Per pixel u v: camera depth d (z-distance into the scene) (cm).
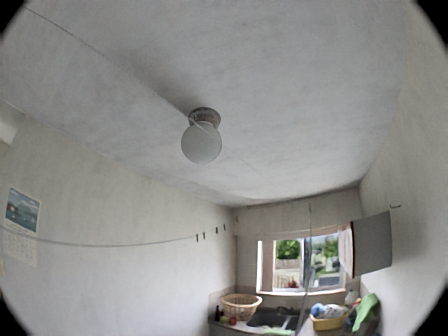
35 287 23.3
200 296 134.9
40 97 38.8
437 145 14.8
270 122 64.3
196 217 164.6
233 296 166.3
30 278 23.4
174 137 76.9
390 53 21.0
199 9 26.0
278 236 185.0
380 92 37.0
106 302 62.5
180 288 119.6
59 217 59.1
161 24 28.9
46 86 35.2
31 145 47.6
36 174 50.0
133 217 106.4
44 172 55.4
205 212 178.7
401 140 41.7
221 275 172.6
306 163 95.7
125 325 62.8
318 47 31.5
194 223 159.9
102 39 28.4
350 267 70.3
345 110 51.1
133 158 98.6
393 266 42.1
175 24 29.4
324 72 38.7
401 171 45.6
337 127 61.4
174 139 78.5
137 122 66.0
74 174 74.6
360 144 70.3
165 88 49.9
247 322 121.9
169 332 87.5
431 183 19.9
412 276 18.6
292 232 176.9
